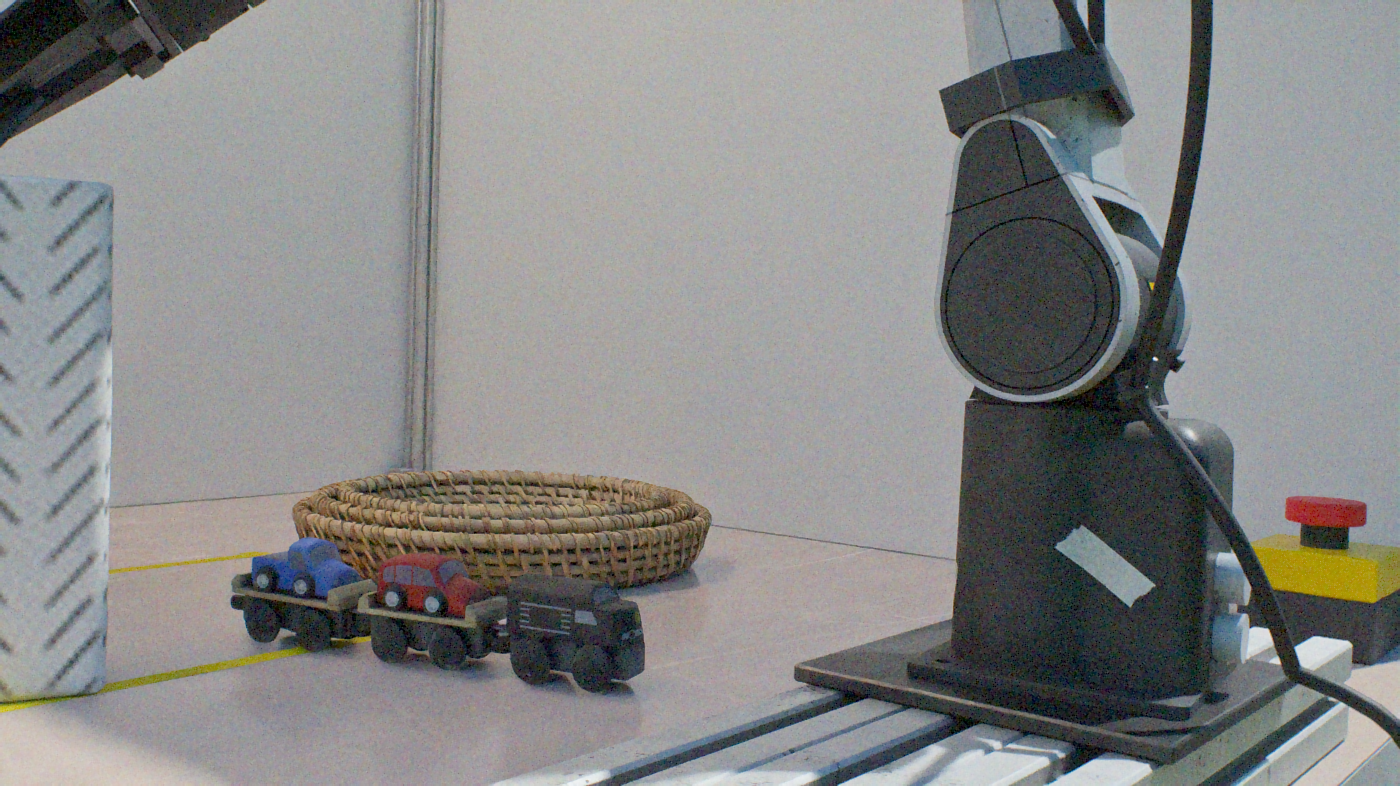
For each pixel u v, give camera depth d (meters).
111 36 0.564
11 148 1.032
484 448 1.298
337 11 1.254
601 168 1.197
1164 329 0.459
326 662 0.624
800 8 1.062
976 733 0.402
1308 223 0.829
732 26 1.104
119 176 1.100
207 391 1.171
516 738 0.517
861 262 1.030
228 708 0.544
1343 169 0.816
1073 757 0.393
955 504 0.983
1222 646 0.431
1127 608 0.424
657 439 1.160
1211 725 0.401
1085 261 0.413
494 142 1.283
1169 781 0.388
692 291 1.134
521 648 0.596
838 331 1.044
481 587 0.624
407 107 1.323
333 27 1.252
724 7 1.109
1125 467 0.425
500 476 1.018
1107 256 0.410
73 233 0.541
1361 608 0.690
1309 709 0.531
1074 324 0.414
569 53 1.220
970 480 0.456
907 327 1.006
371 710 0.548
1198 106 0.367
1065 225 0.416
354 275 1.285
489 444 1.293
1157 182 0.887
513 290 1.270
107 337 0.551
